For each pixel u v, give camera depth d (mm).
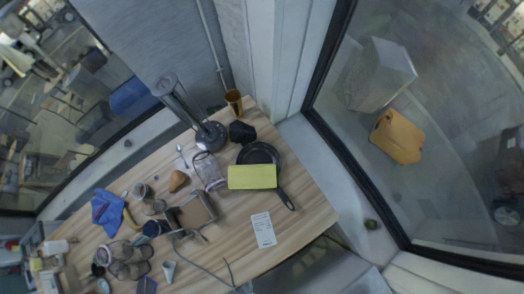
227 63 1133
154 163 739
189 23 718
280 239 616
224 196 681
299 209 654
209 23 784
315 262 1101
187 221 631
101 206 627
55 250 478
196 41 838
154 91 366
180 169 726
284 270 1269
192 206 653
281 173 707
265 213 653
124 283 536
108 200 643
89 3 347
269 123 787
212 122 760
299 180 694
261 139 761
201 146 723
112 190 695
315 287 807
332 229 1208
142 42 646
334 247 1136
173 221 604
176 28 699
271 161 723
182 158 733
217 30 852
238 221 646
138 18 538
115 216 642
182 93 1117
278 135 765
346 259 887
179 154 750
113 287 522
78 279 506
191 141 770
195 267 581
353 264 793
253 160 726
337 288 685
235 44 791
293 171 707
